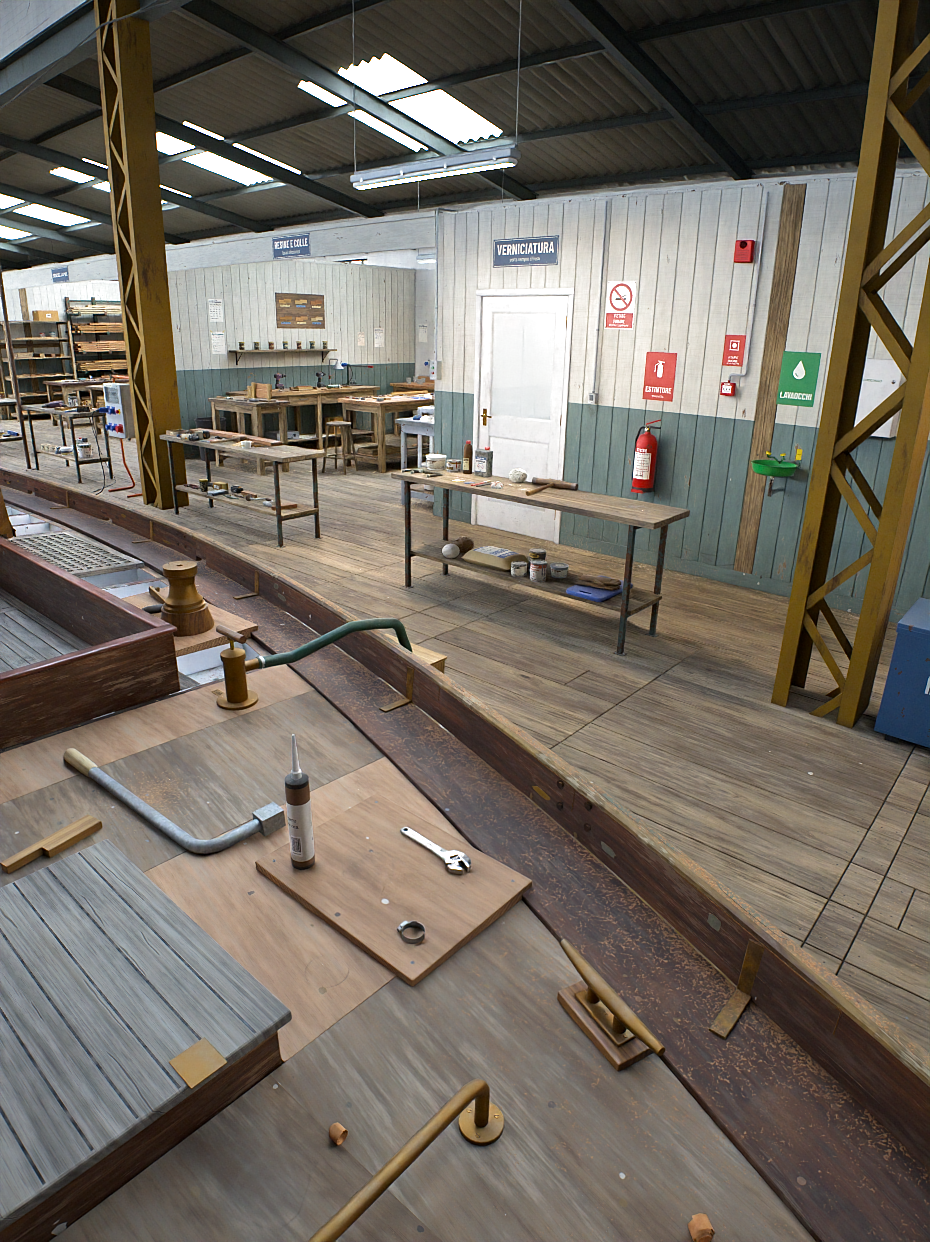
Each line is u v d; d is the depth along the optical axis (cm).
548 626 469.2
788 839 272.6
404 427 754.6
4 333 1388.3
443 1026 123.8
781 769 317.8
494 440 670.9
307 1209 94.7
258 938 141.4
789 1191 96.5
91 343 1564.7
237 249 838.7
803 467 501.6
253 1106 108.6
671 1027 123.2
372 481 903.2
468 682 392.2
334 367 1149.2
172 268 934.7
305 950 139.0
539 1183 98.9
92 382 1351.5
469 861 159.7
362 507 770.6
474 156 434.5
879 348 452.1
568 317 587.8
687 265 516.6
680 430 552.8
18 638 288.9
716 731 348.1
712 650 438.5
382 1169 89.9
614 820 161.0
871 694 387.1
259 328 1071.3
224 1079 107.0
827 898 243.3
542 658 423.0
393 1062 116.8
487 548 502.4
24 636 290.2
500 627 466.0
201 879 156.7
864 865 258.7
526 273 603.0
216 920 145.4
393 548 628.4
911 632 320.1
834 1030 113.2
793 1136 104.3
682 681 398.3
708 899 137.2
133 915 131.4
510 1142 104.6
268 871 157.3
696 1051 118.6
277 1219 93.3
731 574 555.1
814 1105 109.1
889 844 269.8
